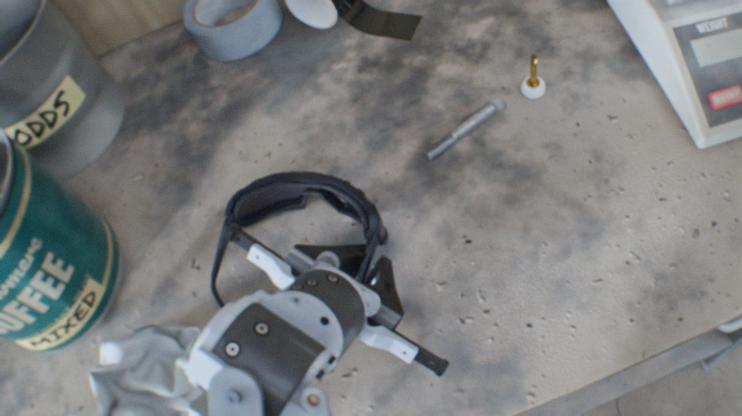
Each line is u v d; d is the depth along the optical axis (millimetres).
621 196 522
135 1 636
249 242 395
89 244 470
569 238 506
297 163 565
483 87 595
